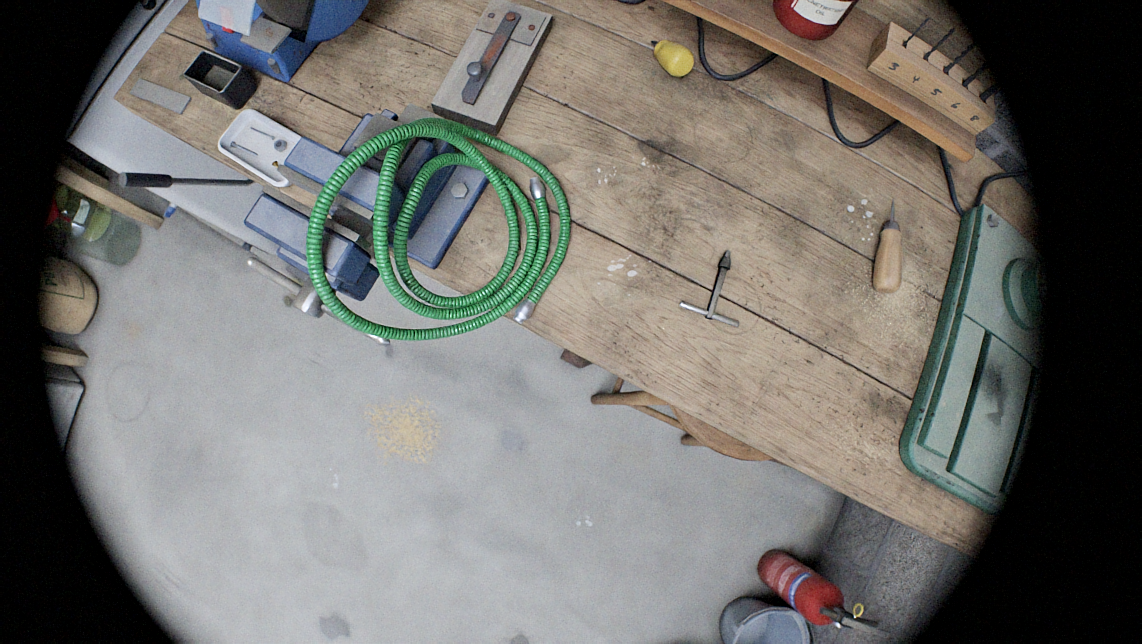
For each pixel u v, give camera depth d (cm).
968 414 40.4
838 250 46.9
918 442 40.4
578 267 46.4
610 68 51.3
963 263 44.7
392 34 52.4
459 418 128.4
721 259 45.6
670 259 46.6
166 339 132.5
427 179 38.6
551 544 121.5
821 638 100.9
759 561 119.4
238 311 134.5
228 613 115.8
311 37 41.3
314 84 50.9
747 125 49.9
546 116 50.0
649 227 47.3
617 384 110.1
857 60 39.9
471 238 47.0
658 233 47.2
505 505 123.6
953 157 49.5
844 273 46.3
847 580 104.8
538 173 47.6
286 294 135.6
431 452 126.4
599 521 122.8
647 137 49.4
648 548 121.2
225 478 124.2
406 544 121.2
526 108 50.2
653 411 101.0
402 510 123.1
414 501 123.7
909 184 48.7
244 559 119.4
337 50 52.0
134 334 132.8
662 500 123.9
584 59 51.5
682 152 49.1
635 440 127.2
